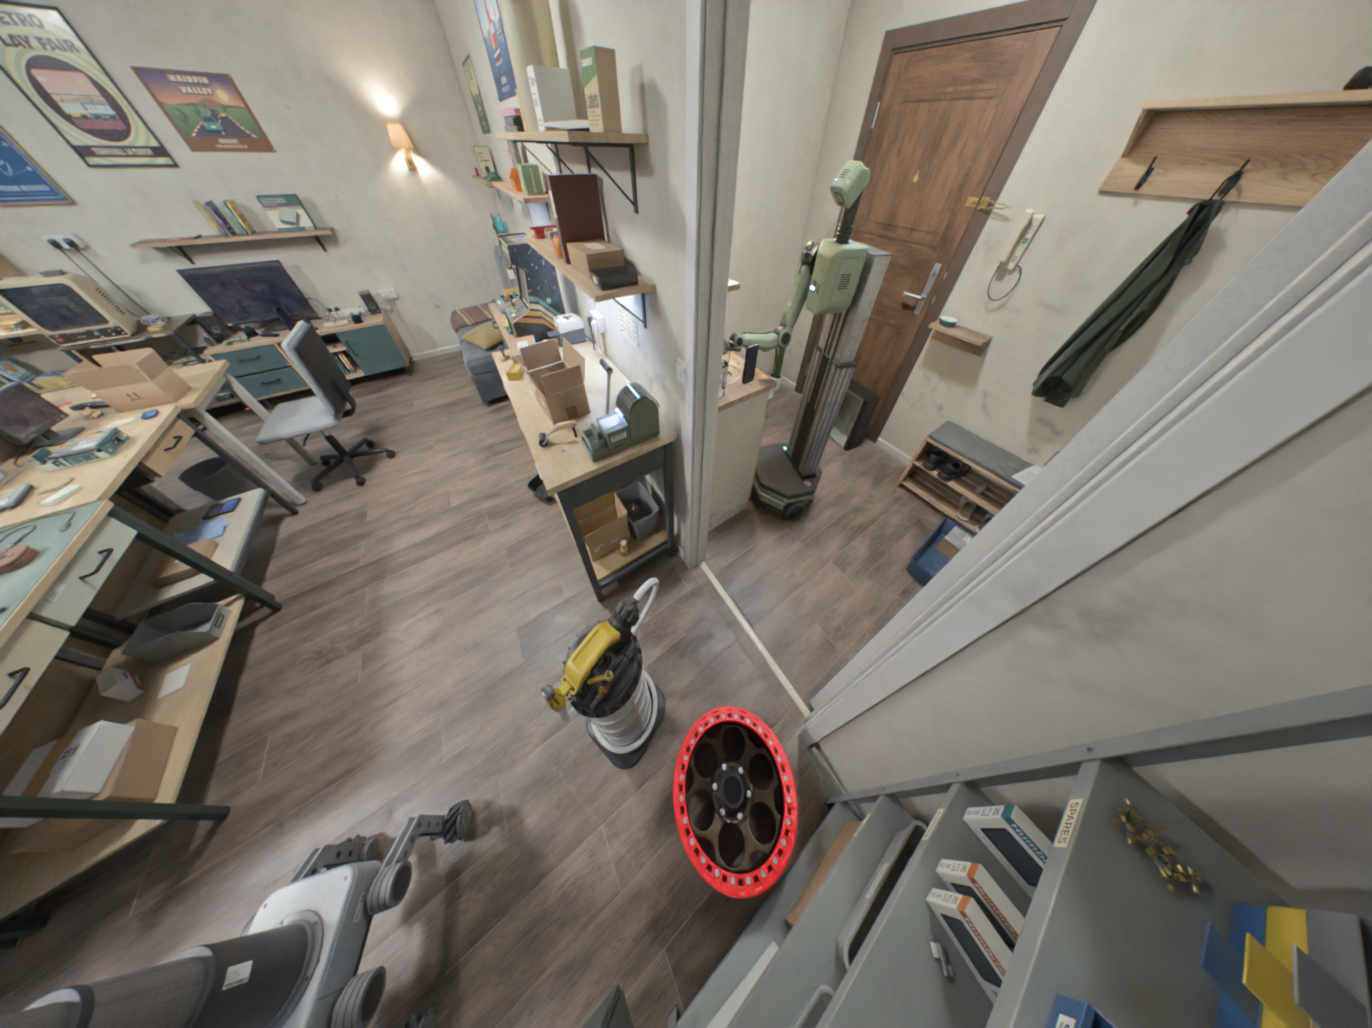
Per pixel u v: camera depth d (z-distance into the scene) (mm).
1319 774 335
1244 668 353
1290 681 331
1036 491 541
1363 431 262
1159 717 424
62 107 2028
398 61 2627
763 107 2002
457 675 1552
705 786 1158
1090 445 470
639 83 858
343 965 801
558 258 1374
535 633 1691
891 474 2568
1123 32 1295
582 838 1198
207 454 2576
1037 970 323
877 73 1966
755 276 2681
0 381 2256
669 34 719
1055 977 320
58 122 2044
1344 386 257
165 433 1576
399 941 1037
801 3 1821
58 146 2081
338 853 1039
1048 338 1752
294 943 748
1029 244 1695
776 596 1855
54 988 969
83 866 1015
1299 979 260
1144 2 1241
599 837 1200
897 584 1920
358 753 1350
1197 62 1198
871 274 1364
